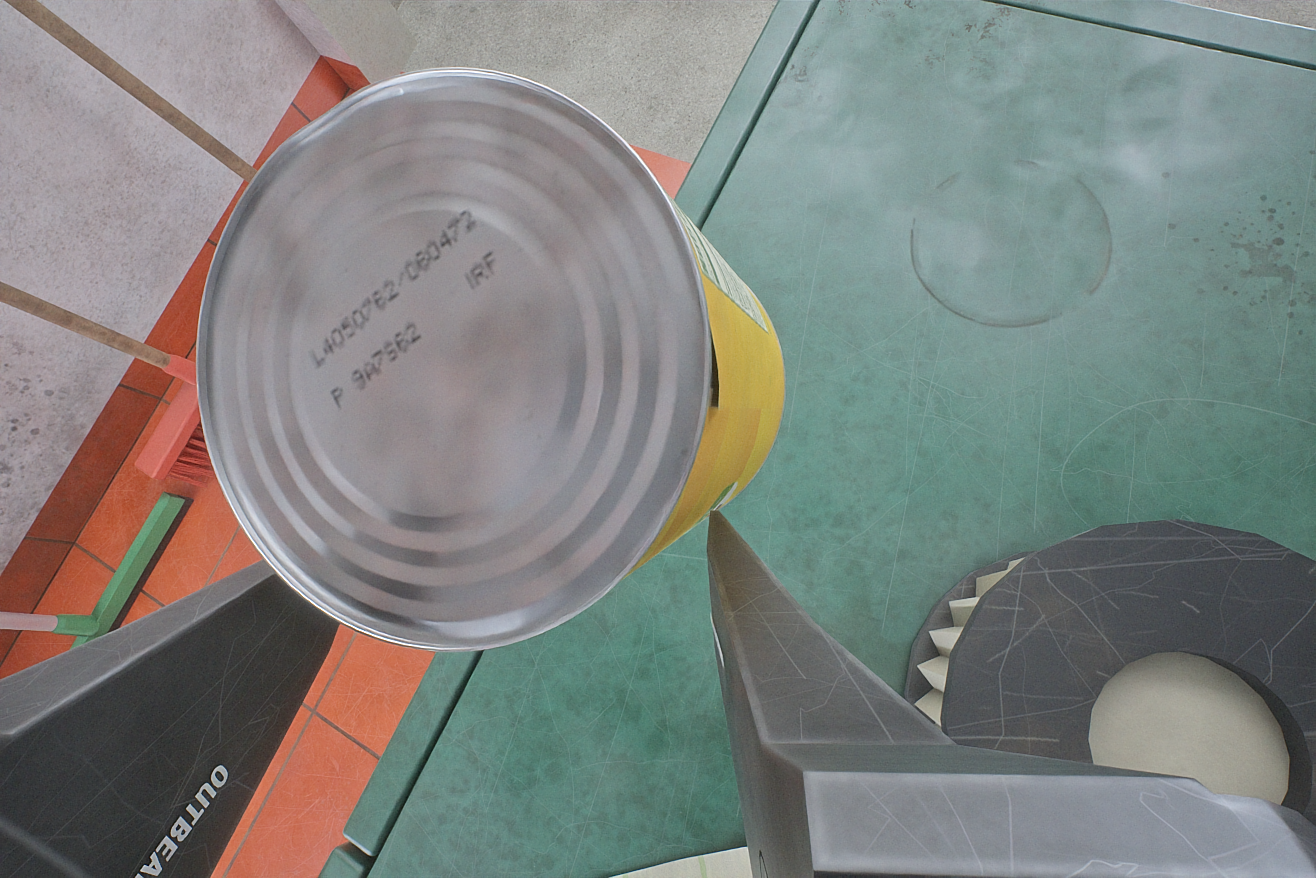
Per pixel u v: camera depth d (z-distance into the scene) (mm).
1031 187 287
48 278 1223
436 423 95
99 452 1426
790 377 289
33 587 1418
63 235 1217
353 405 99
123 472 1473
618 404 89
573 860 263
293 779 1233
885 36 318
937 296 284
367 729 1227
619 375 88
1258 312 258
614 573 89
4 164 1107
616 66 1453
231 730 101
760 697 70
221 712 99
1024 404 267
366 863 286
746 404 118
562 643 283
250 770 104
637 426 88
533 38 1517
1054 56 298
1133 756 173
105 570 1423
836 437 279
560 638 284
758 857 78
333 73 1546
